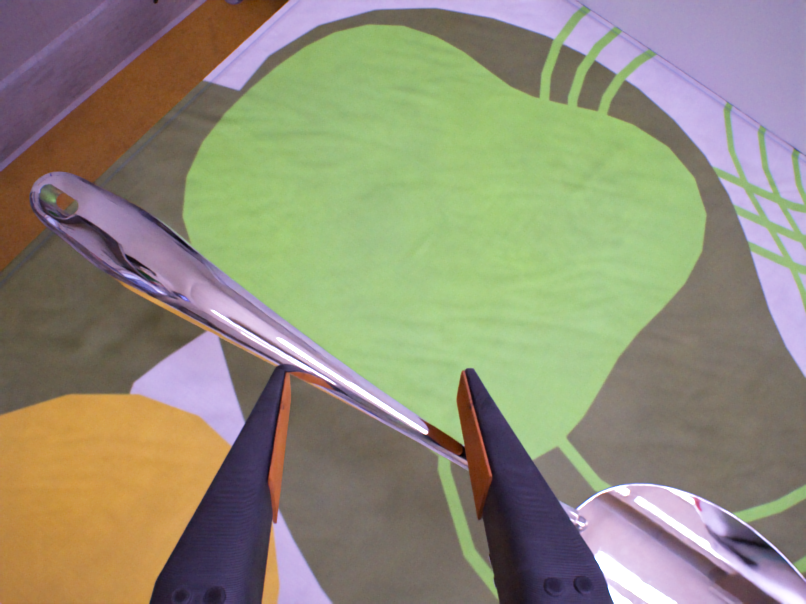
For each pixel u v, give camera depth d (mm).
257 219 490
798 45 507
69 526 403
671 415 486
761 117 587
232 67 532
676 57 593
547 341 491
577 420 474
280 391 179
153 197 484
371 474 441
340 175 513
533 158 544
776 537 466
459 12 585
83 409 428
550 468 460
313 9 563
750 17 514
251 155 507
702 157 571
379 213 507
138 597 396
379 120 535
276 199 498
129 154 493
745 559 205
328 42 554
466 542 435
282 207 497
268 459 155
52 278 453
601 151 557
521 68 574
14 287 447
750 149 582
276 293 473
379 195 512
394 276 491
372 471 442
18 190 1294
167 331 453
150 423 431
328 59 548
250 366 453
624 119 572
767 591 201
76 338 442
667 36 580
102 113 1377
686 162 567
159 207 482
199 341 454
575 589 126
